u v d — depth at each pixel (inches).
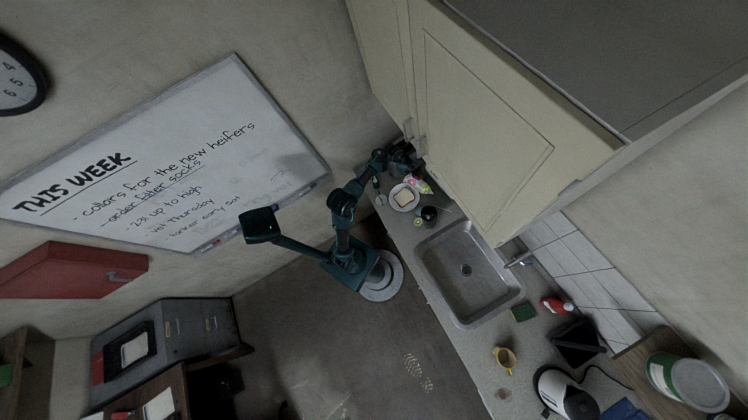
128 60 27.86
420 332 79.88
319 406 77.35
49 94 26.87
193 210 50.28
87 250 44.66
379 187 62.13
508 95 14.50
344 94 46.12
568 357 41.75
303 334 86.44
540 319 45.79
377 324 83.18
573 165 12.90
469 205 31.32
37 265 38.94
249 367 85.65
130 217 44.22
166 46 28.51
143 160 37.22
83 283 46.61
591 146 11.36
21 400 53.86
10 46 22.22
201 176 44.64
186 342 70.53
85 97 28.57
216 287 84.28
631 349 26.93
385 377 76.99
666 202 20.81
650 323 29.38
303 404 78.38
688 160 17.88
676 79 11.10
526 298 47.49
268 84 37.80
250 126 41.41
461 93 19.03
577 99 11.66
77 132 30.86
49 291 44.05
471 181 26.55
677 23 12.21
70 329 63.08
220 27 29.53
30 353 58.57
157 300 72.46
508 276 52.06
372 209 95.25
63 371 61.91
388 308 84.43
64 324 60.25
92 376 65.02
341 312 86.84
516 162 17.33
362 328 83.59
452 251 59.70
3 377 47.25
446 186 36.09
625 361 26.61
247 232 33.86
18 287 40.08
